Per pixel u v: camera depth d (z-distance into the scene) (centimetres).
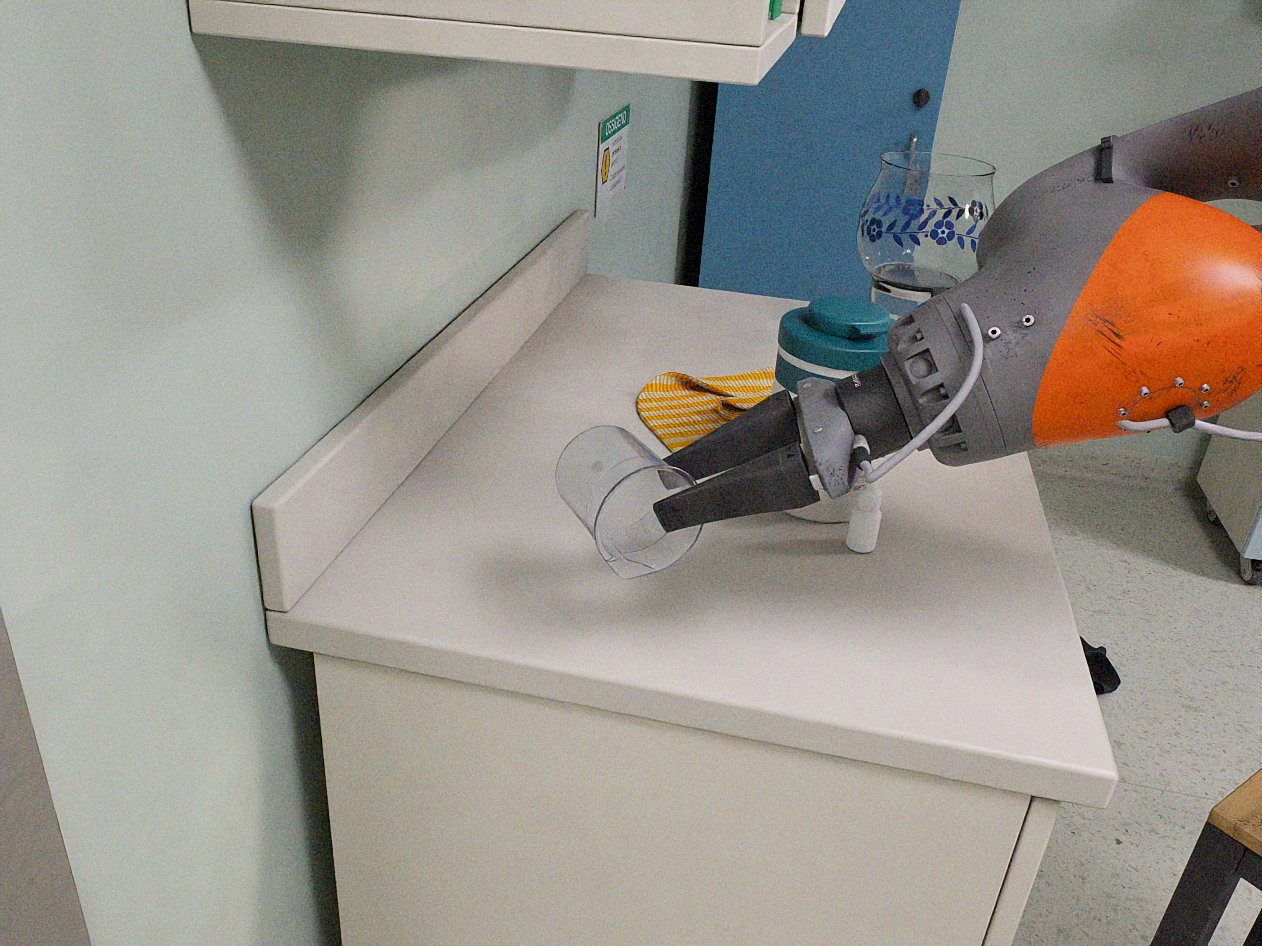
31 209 47.1
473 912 84.4
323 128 72.0
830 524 89.4
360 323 82.7
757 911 77.2
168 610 62.7
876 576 82.6
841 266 238.3
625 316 133.4
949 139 269.0
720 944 79.6
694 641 73.7
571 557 82.4
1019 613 79.2
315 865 90.9
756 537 86.8
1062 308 54.5
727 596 78.9
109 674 58.0
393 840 82.6
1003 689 71.0
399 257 88.2
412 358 93.4
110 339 53.7
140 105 53.2
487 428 102.0
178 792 67.0
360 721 77.4
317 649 74.4
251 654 73.7
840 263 238.1
